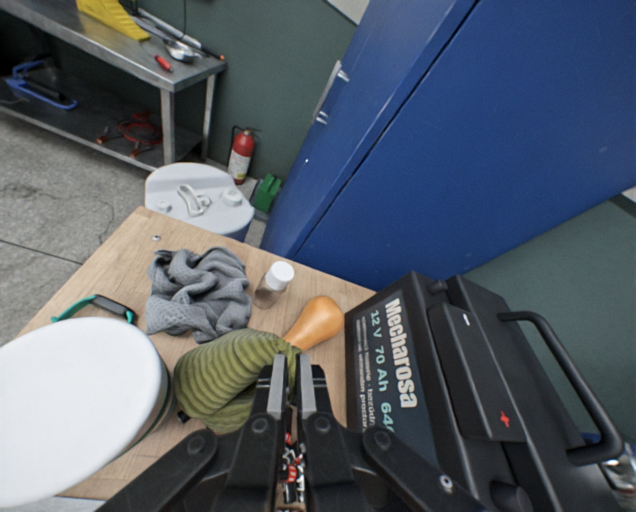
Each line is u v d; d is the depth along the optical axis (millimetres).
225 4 1090
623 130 245
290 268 277
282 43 1199
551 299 347
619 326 273
